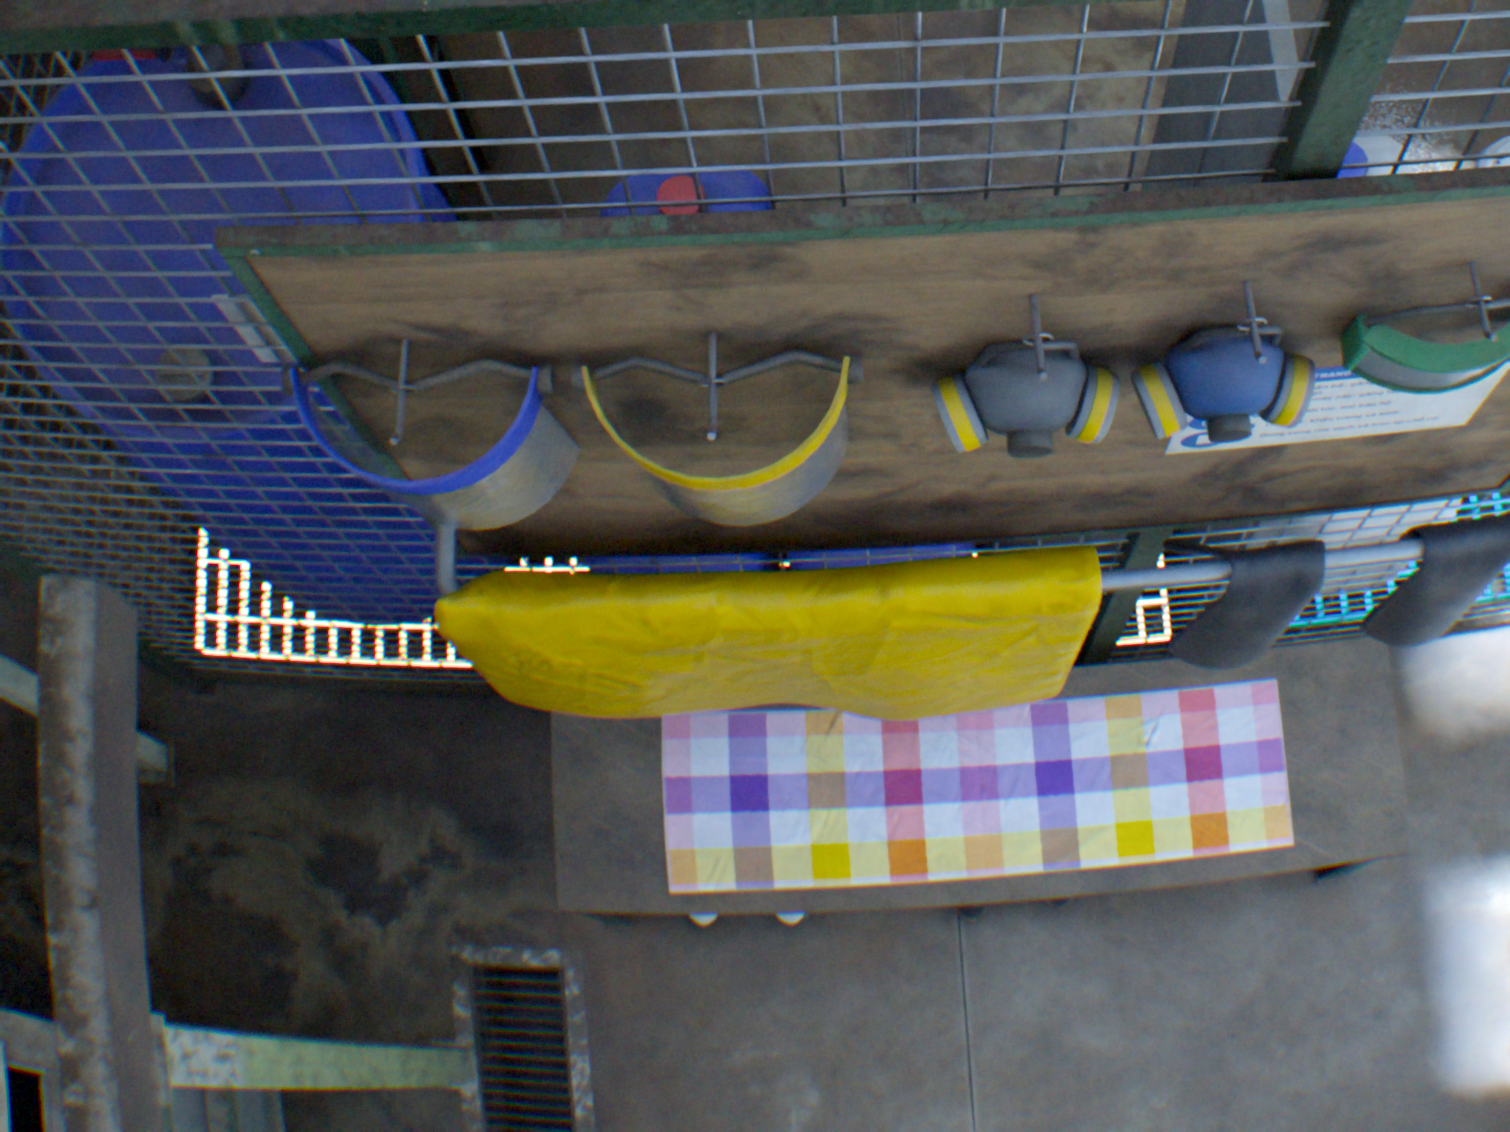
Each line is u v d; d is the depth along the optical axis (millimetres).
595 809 2321
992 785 2353
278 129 2180
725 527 1827
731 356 1430
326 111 1152
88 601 1349
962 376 1460
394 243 1225
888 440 1619
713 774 2355
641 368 1443
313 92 2210
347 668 2739
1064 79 1173
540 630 1700
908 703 2017
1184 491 1819
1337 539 2455
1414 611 1827
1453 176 1261
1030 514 1846
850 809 2333
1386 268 1372
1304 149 1241
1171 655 2705
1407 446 1762
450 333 1368
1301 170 1268
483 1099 2404
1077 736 2392
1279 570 1720
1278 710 2409
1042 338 1436
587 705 1975
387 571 2451
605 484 1692
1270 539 2158
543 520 1787
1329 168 1269
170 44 1051
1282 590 1733
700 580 1720
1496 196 1279
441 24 1052
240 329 1476
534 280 1292
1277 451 1733
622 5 1047
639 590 1702
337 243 1223
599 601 1691
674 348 1410
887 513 1811
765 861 2289
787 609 1699
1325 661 2447
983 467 1702
